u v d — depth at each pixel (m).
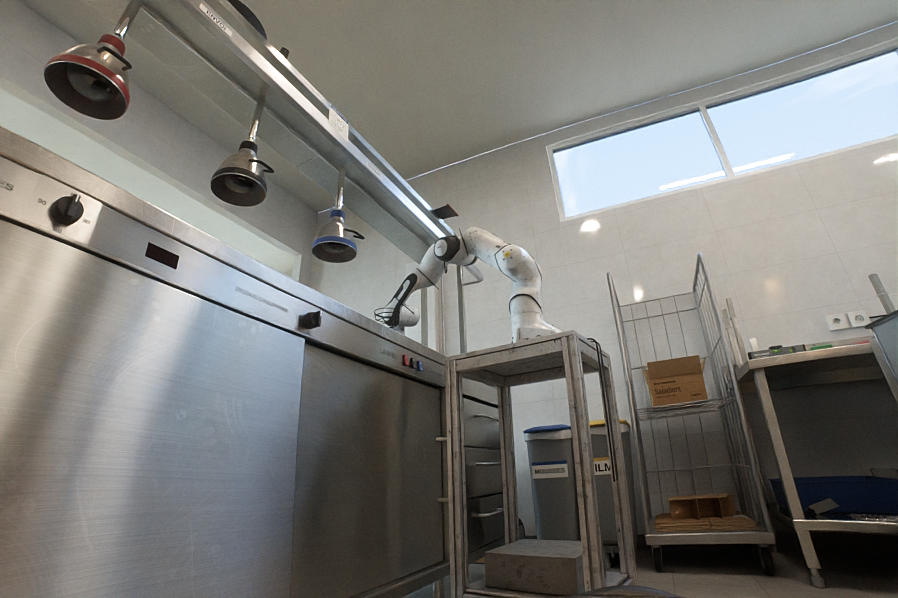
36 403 0.463
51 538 0.448
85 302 0.538
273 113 1.513
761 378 1.606
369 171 1.515
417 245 2.476
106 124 2.498
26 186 0.492
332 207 4.323
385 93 2.990
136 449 0.560
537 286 1.520
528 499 2.496
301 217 4.169
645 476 2.194
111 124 2.529
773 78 2.599
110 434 0.533
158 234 0.659
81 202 0.552
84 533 0.477
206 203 3.227
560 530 1.904
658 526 1.755
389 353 1.233
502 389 1.640
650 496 2.182
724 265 2.397
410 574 1.127
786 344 2.098
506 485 1.498
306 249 4.149
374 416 1.147
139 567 0.523
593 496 1.002
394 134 3.388
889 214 2.047
